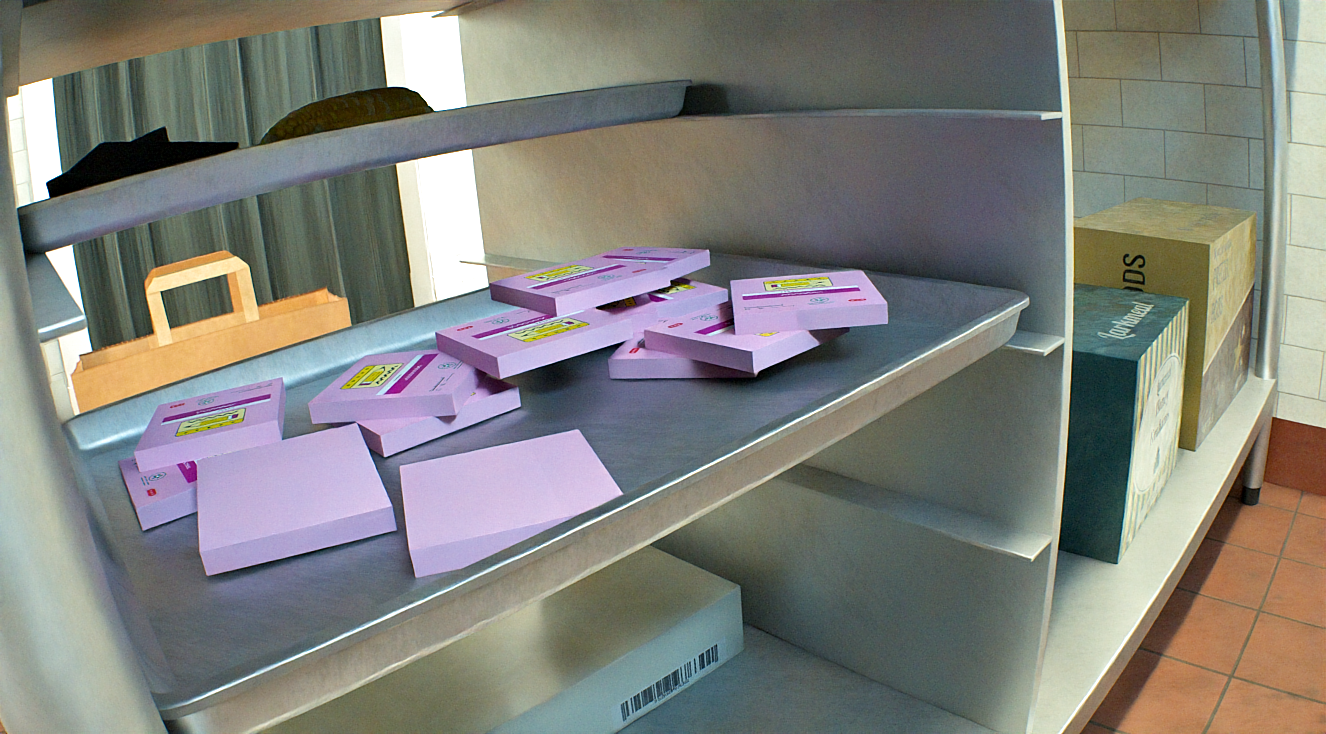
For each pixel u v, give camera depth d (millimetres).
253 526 300
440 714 561
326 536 306
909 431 565
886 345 472
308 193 2392
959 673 579
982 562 544
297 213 2392
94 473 401
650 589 697
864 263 559
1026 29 429
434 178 2423
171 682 227
